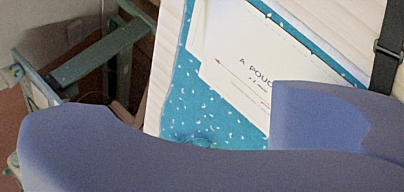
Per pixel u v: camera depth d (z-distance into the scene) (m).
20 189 3.199
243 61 0.522
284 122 0.144
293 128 0.138
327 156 0.082
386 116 0.101
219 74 0.571
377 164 0.079
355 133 0.107
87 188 0.071
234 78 0.553
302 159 0.081
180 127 0.742
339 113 0.116
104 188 0.072
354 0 0.367
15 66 1.940
